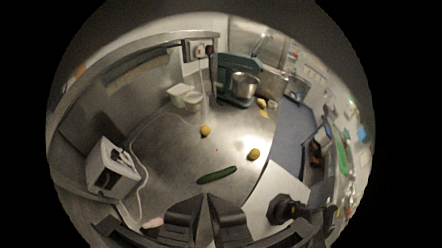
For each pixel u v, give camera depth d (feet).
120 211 0.762
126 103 1.447
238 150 1.604
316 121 5.683
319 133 4.017
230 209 0.186
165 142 1.702
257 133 1.816
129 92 1.395
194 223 0.213
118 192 0.801
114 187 0.727
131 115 1.680
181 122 2.001
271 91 2.290
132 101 1.555
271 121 2.024
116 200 0.819
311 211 0.218
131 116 1.690
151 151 1.577
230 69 2.069
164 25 1.066
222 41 2.748
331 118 3.038
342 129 1.820
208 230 0.838
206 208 1.053
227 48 3.242
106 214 0.445
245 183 1.259
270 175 1.506
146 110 1.988
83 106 0.555
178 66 2.053
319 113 5.338
